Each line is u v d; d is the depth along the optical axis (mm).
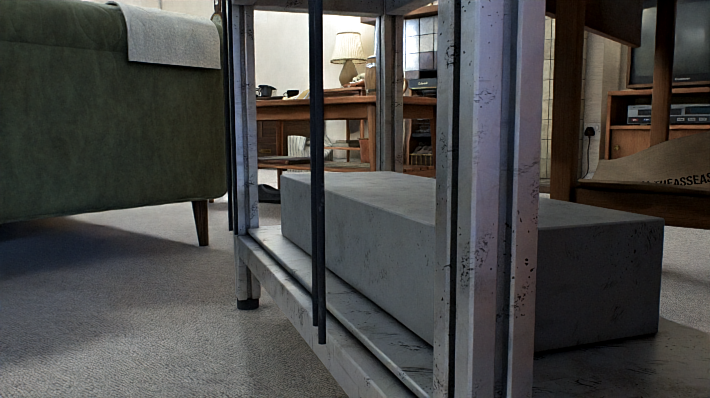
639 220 476
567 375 415
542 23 285
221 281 1241
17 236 1771
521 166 290
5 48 1165
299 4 1013
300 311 623
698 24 2628
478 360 294
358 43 4217
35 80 1212
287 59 4947
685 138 915
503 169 295
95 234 1799
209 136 1557
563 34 800
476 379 295
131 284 1220
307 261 773
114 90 1343
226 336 913
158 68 1426
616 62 3197
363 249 604
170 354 842
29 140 1212
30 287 1201
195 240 1695
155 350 857
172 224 1979
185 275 1293
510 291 298
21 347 872
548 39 3070
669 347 467
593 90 3069
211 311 1038
